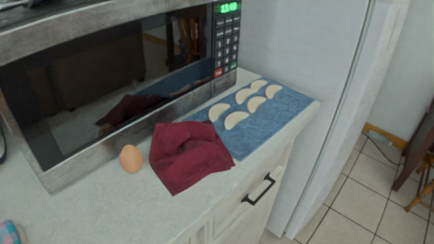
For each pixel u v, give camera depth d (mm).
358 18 549
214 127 523
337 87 673
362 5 527
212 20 503
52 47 290
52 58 297
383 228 1236
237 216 609
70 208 372
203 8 468
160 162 450
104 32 340
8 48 245
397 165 1637
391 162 1660
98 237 337
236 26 566
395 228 1227
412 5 1314
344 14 569
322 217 1329
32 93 293
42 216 352
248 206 677
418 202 1238
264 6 718
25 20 271
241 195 579
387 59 704
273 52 773
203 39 508
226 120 556
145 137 502
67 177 389
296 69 743
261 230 973
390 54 719
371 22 533
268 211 884
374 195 1434
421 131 1436
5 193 377
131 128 462
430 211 1291
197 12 461
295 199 1000
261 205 785
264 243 1213
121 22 353
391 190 1457
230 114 571
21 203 366
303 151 863
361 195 1440
